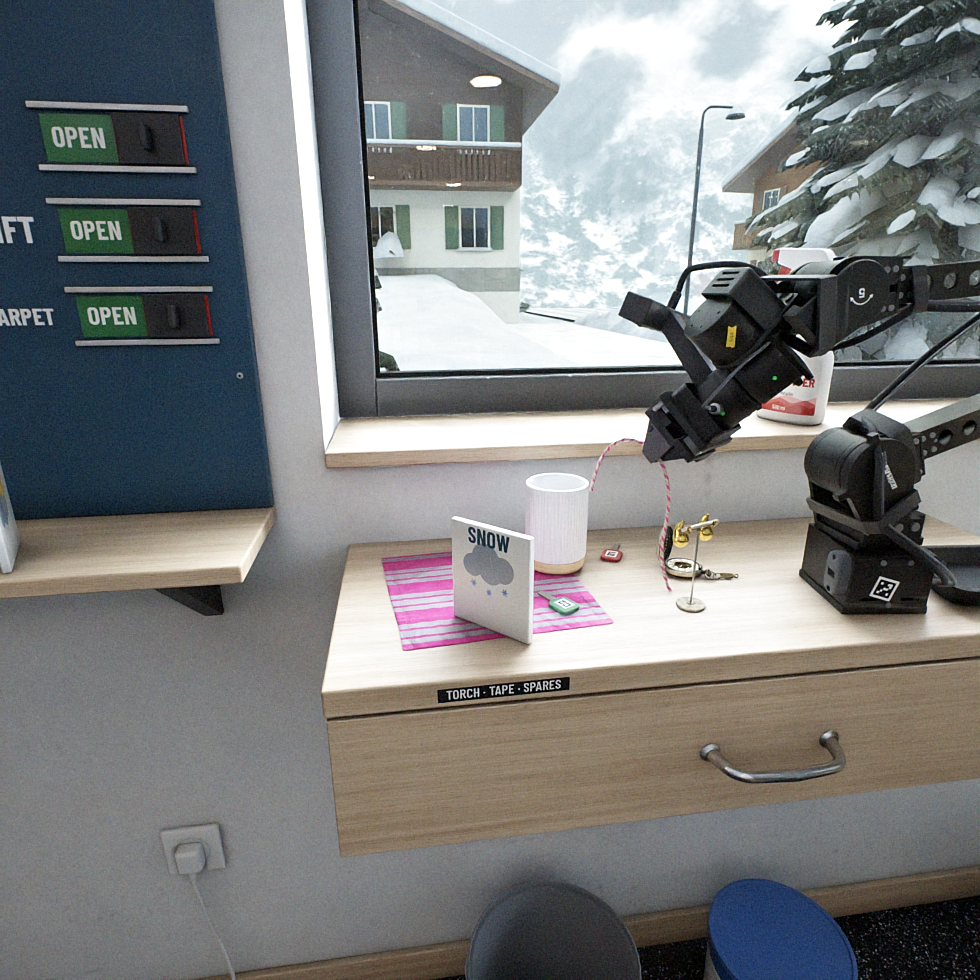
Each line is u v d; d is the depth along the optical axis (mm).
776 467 897
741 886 1062
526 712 566
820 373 886
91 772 892
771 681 595
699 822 1092
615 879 1106
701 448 593
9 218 660
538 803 601
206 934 1013
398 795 574
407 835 590
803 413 908
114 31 625
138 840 938
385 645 599
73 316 698
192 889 981
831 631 619
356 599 688
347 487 816
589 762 594
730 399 596
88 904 961
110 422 738
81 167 652
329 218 895
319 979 1060
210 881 981
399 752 560
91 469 752
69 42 622
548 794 599
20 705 845
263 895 1004
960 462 939
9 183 651
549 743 580
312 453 796
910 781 664
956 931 1176
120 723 874
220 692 881
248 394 751
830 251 863
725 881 1147
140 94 644
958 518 970
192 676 868
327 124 858
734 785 630
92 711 863
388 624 636
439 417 989
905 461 608
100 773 894
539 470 847
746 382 585
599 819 618
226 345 730
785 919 1007
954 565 752
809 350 576
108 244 681
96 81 635
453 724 558
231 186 681
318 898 1023
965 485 953
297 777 944
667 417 625
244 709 895
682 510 897
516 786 590
